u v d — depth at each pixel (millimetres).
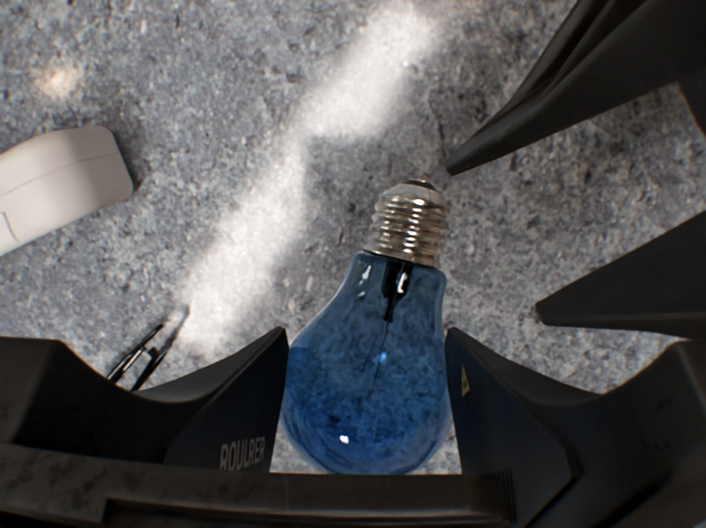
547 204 301
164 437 68
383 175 297
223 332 328
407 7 267
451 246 310
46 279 317
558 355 332
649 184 296
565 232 306
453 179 297
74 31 268
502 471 93
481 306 321
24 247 310
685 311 118
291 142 291
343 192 300
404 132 289
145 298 321
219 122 287
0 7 261
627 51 87
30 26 266
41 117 284
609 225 305
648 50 83
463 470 130
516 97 141
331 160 294
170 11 267
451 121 287
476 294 319
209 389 91
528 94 140
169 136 289
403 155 293
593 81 97
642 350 332
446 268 314
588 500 58
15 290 320
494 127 139
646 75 87
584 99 101
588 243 308
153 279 317
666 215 302
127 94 281
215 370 105
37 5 262
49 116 284
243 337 329
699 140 286
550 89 120
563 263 312
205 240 309
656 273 139
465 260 312
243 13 268
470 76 278
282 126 288
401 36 272
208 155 293
